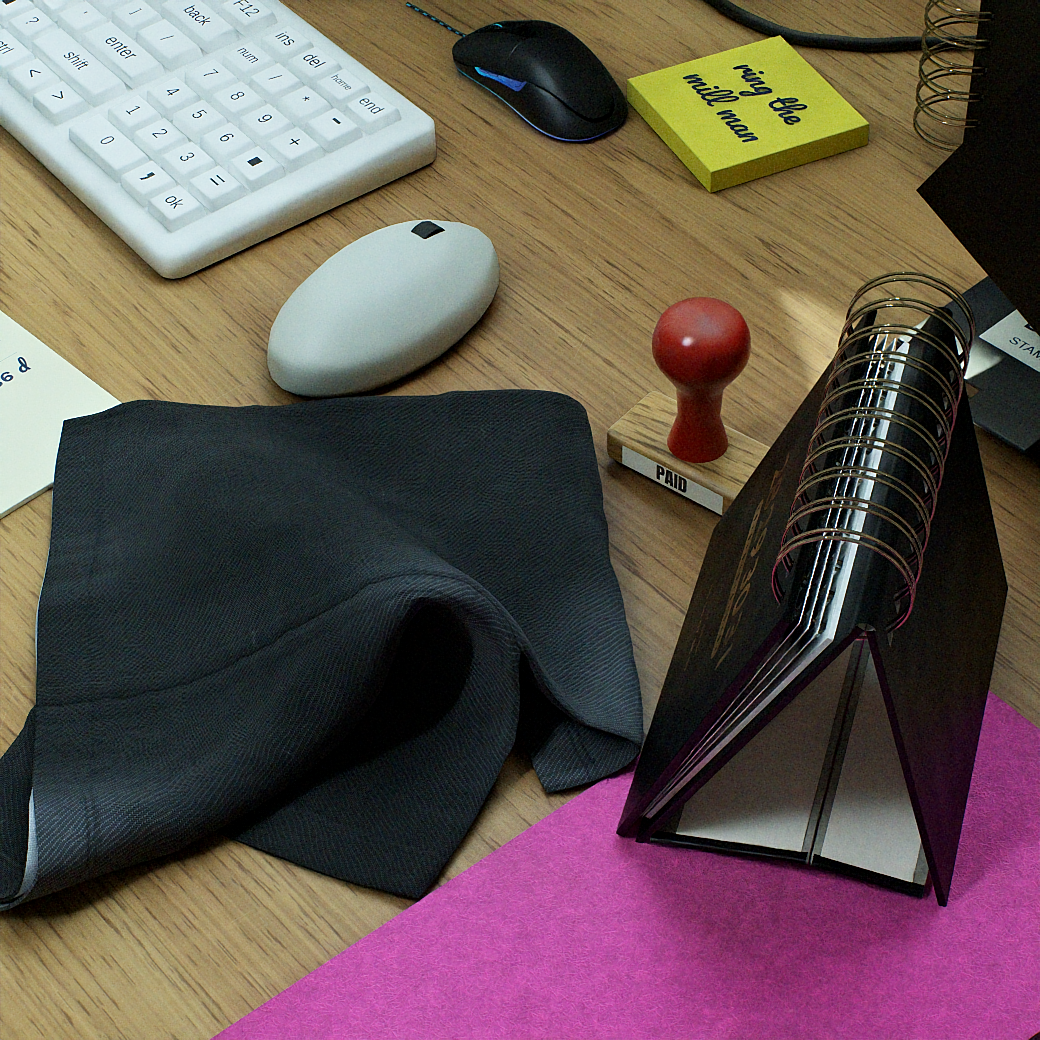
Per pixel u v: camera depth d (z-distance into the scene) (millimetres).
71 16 1046
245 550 787
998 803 743
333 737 746
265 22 1039
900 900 717
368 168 974
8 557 836
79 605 806
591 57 1014
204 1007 699
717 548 802
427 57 1055
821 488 686
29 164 1004
